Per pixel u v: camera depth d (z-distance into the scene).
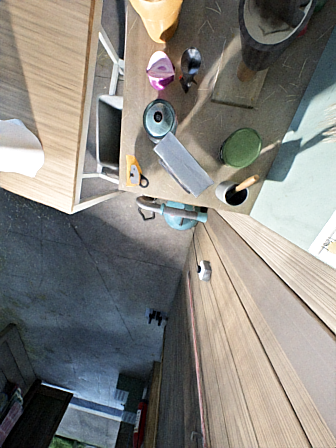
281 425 0.271
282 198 0.365
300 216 0.304
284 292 0.321
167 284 1.828
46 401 3.360
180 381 0.921
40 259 1.950
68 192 0.513
